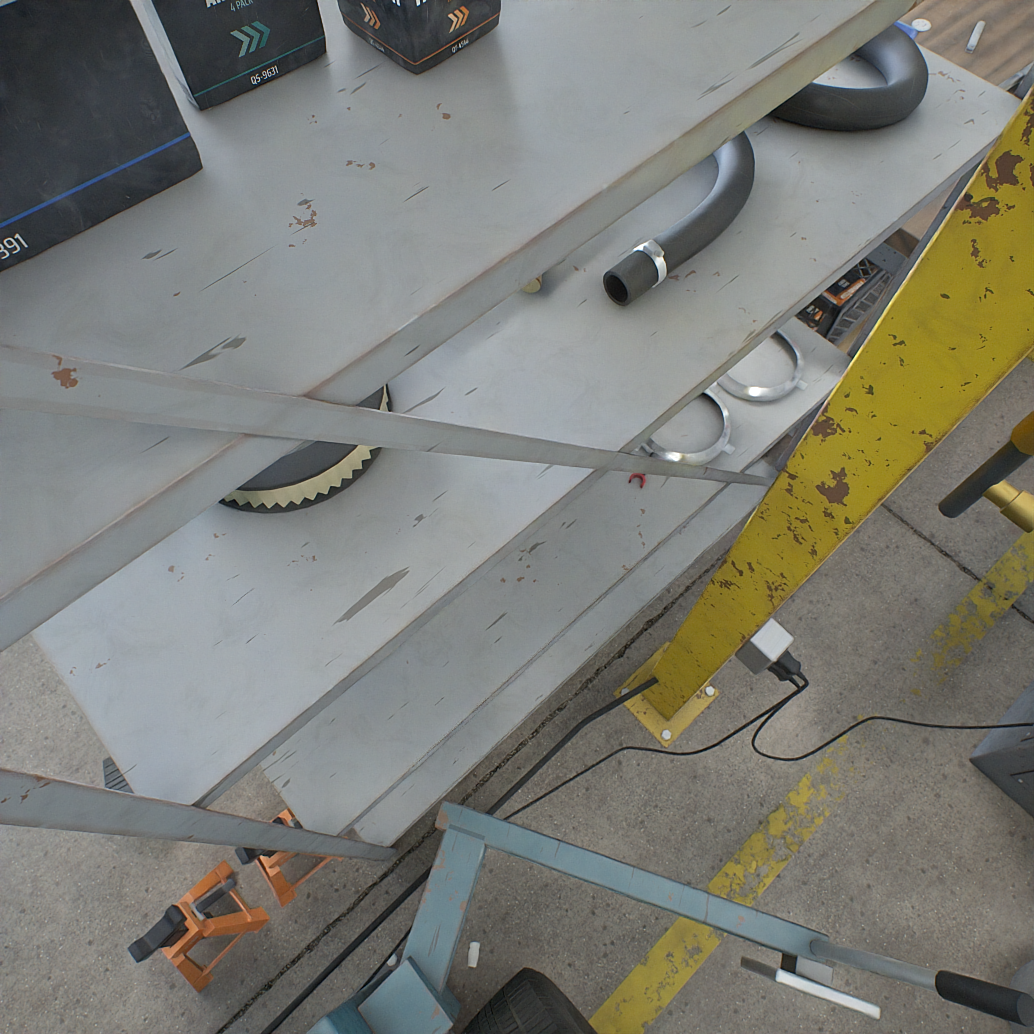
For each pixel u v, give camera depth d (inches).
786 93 19.92
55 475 13.83
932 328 22.80
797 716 72.11
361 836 62.66
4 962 63.84
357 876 66.34
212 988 62.85
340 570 29.05
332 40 19.30
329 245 16.27
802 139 39.39
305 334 15.22
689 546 73.89
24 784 17.04
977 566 78.70
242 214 16.68
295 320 15.38
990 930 64.37
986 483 26.96
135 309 15.52
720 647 50.58
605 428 31.79
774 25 19.44
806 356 60.52
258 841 33.61
